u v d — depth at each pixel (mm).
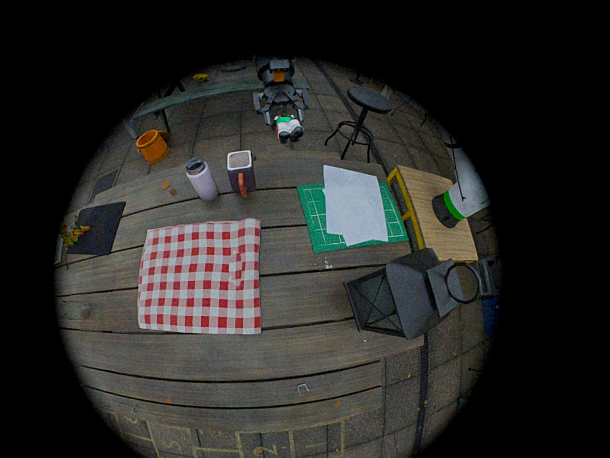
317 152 946
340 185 556
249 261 478
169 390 694
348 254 517
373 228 530
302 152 941
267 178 557
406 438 1031
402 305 274
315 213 533
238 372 451
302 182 557
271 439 1044
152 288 478
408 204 585
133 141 1524
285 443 1039
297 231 525
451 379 1127
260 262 506
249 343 467
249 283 471
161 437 996
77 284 474
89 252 494
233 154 450
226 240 509
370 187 561
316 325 480
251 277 474
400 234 533
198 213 529
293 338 472
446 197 481
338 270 509
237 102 1639
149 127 1569
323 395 715
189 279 487
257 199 541
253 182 498
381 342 474
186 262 496
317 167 572
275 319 479
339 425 1072
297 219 532
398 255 523
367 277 372
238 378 448
